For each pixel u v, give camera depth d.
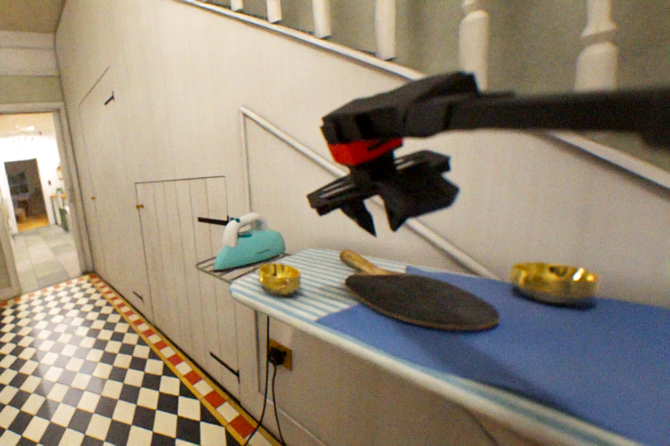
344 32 1.082
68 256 3.738
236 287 0.507
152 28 1.098
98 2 1.508
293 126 0.653
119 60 1.423
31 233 6.245
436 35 0.844
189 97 0.981
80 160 2.563
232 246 0.619
